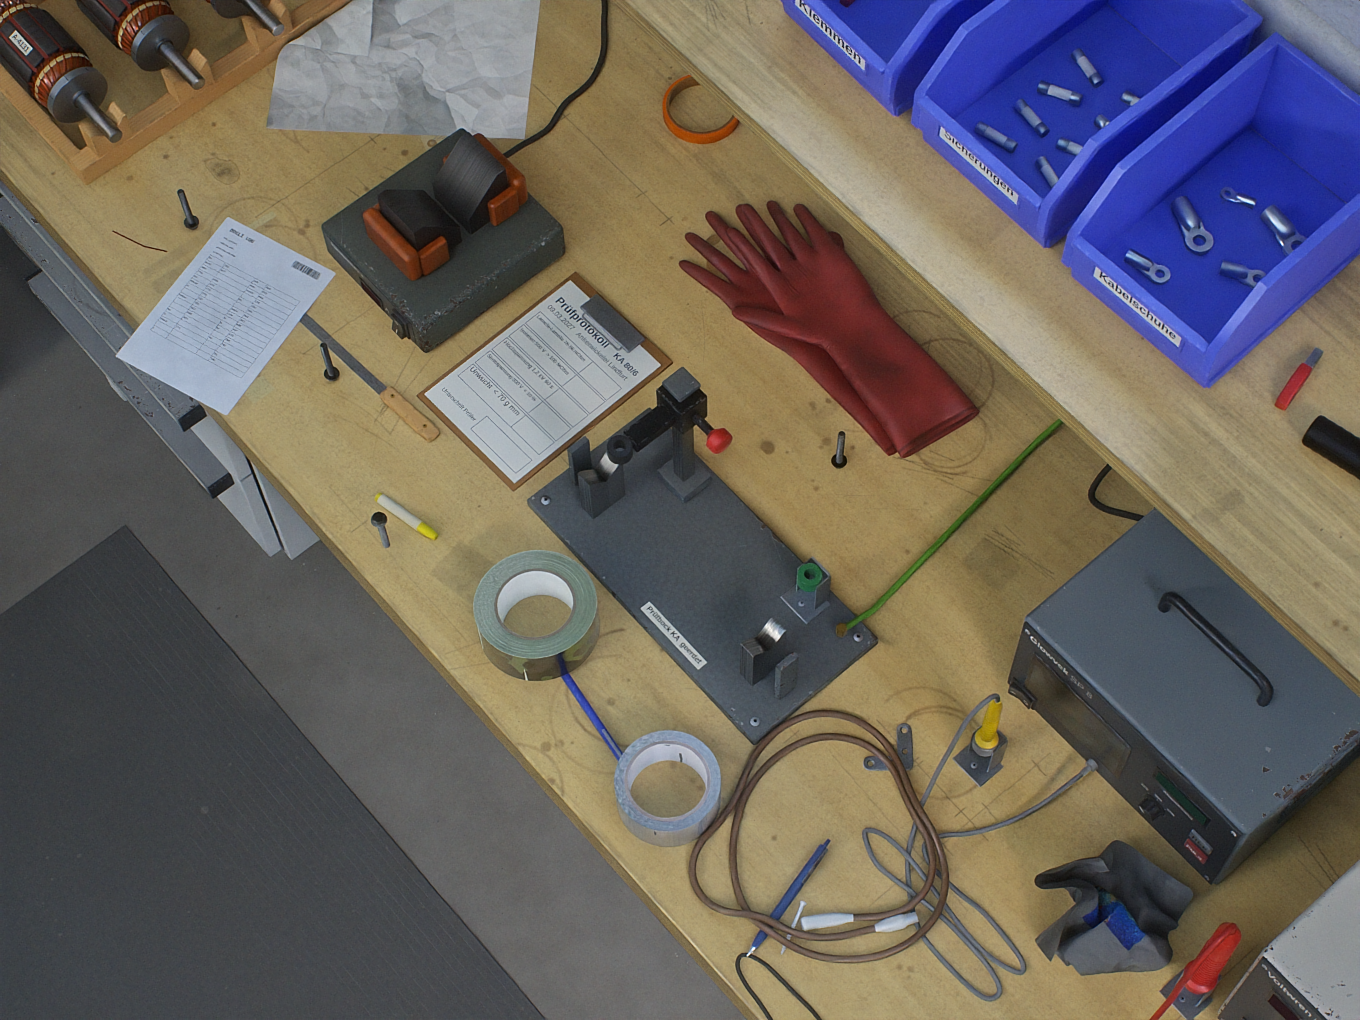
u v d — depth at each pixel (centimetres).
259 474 295.8
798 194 265.8
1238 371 189.6
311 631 335.6
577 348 256.8
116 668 333.1
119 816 323.3
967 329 193.5
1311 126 192.6
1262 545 182.8
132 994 312.4
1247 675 221.5
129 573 339.7
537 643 235.6
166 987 312.8
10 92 271.5
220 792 324.8
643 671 240.4
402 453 251.9
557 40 275.7
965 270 194.2
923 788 234.4
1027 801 233.7
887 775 235.1
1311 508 184.1
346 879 318.9
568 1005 311.3
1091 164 188.1
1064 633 223.7
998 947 227.2
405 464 251.3
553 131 270.0
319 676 332.5
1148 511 247.6
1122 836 232.0
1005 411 253.2
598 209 265.3
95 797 324.7
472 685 240.0
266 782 325.2
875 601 243.5
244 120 271.3
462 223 256.5
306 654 334.0
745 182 266.6
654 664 240.7
